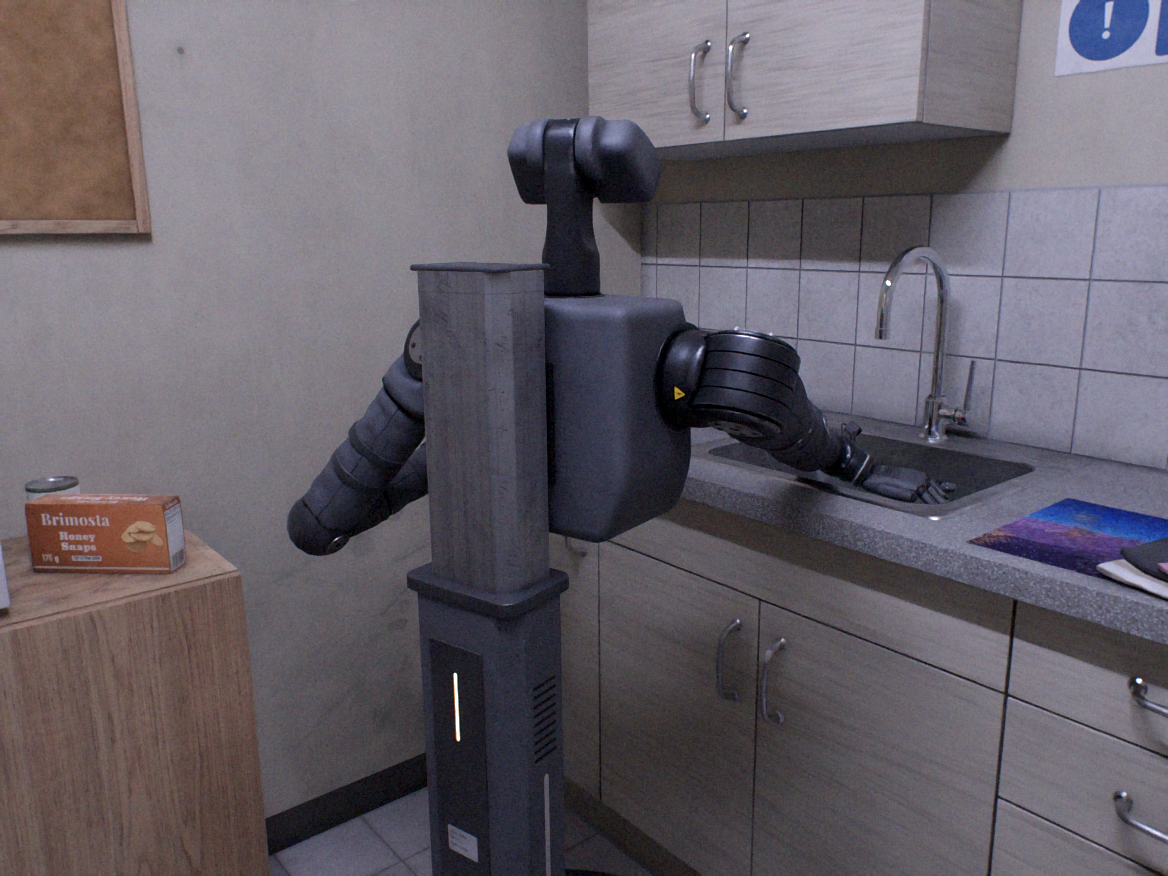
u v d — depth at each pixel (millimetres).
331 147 1793
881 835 1340
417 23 1866
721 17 1674
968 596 1176
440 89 1922
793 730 1443
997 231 1638
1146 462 1505
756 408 955
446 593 1002
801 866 1473
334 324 1856
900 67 1420
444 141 1947
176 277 1650
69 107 1491
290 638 1906
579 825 2046
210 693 1381
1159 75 1418
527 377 953
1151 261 1457
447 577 1021
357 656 2015
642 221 2333
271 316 1771
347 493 1288
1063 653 1092
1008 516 1267
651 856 1884
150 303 1629
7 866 1240
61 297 1540
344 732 2025
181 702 1355
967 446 1659
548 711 1033
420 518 2061
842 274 1900
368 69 1815
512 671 986
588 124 1028
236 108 1669
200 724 1379
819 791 1420
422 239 1951
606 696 1813
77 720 1266
